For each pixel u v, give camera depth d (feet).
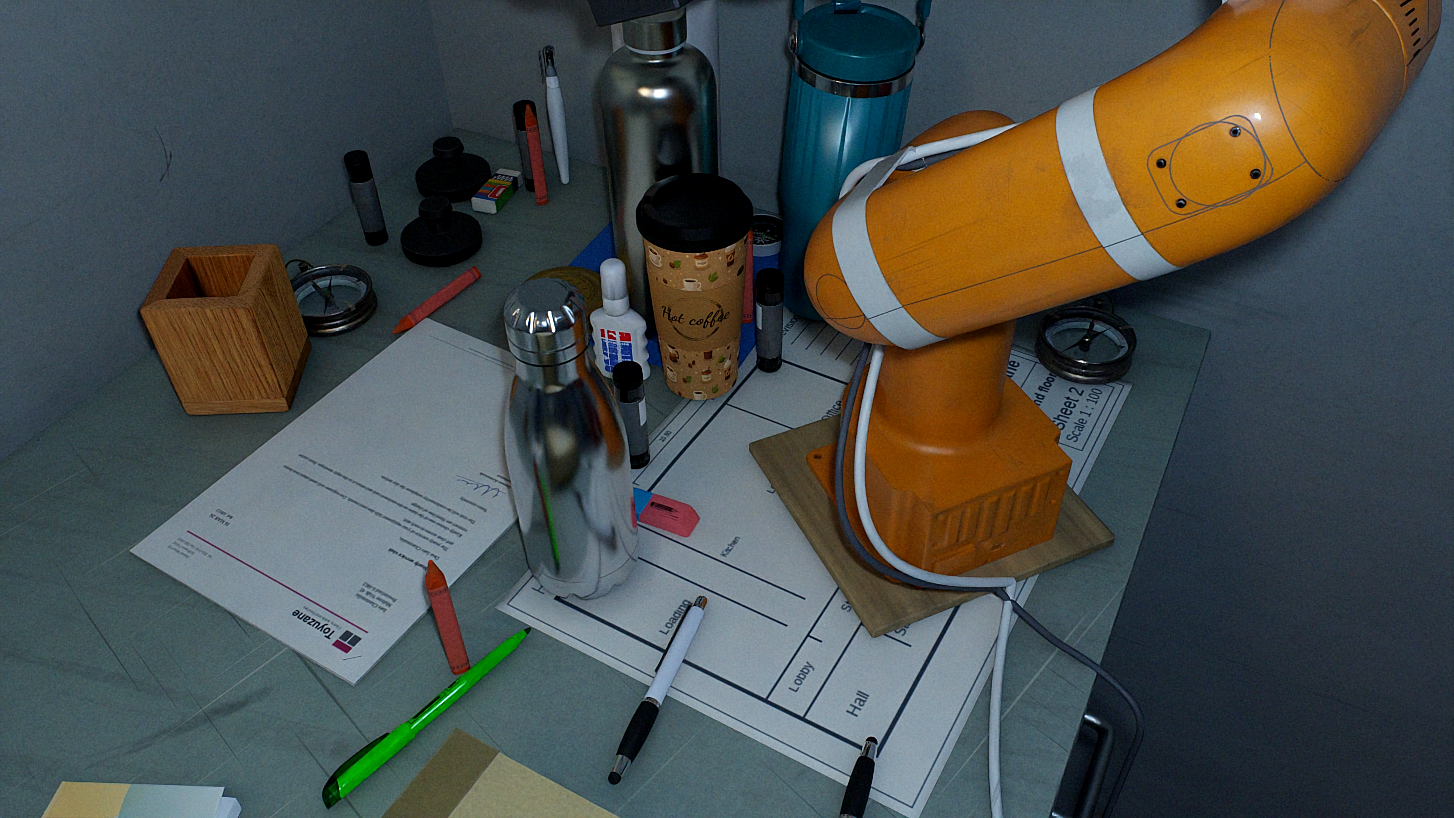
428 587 2.157
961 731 2.234
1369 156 2.717
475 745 1.951
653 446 2.818
